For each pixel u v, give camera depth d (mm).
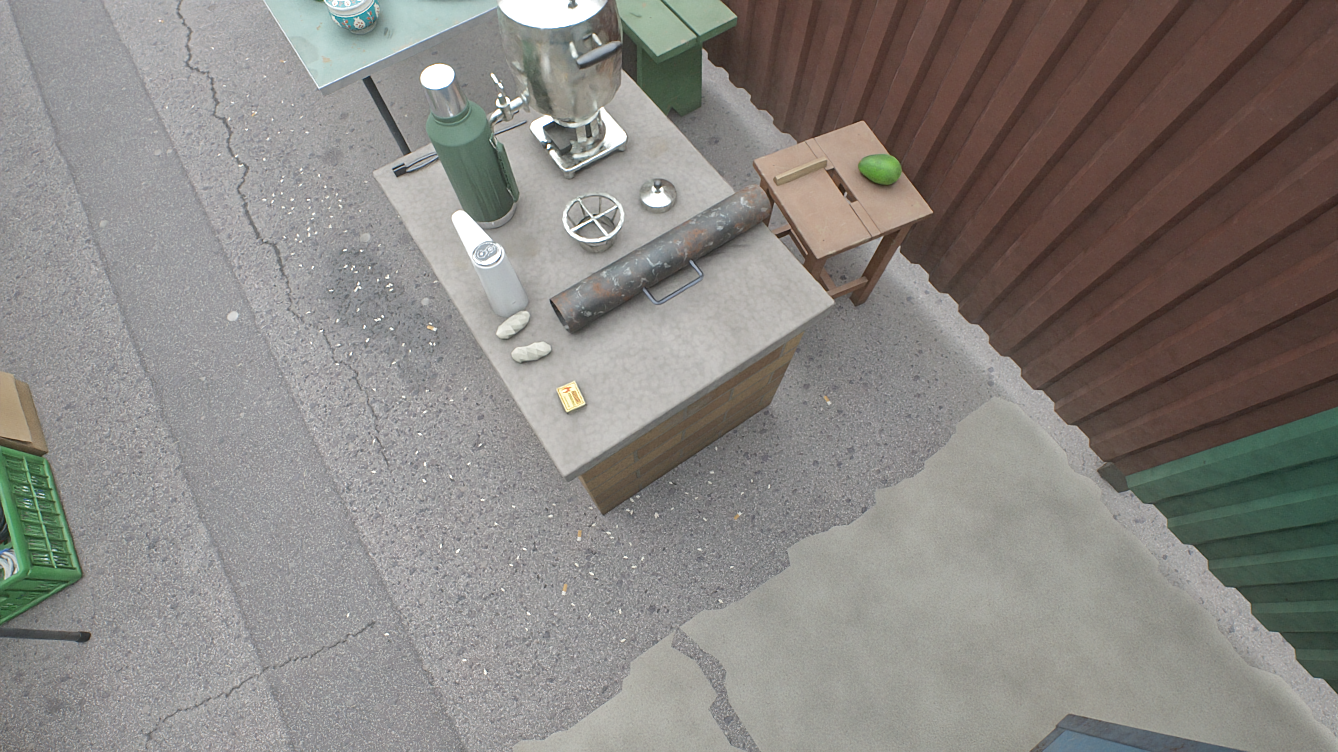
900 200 1439
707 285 1210
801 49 1714
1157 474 1465
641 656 1495
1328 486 1151
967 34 1276
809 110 1829
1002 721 1428
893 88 1512
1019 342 1617
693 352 1157
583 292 1120
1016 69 1219
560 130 1318
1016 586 1540
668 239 1161
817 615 1523
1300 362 1069
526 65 1054
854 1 1473
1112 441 1523
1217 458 1305
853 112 1676
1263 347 1124
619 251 1243
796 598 1539
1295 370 1082
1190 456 1373
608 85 1126
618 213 1278
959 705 1442
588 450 1090
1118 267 1275
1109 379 1431
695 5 1740
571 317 1115
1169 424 1359
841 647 1494
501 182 1178
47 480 1657
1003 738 1415
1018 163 1330
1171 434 1368
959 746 1411
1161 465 1454
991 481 1640
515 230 1266
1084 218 1283
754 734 1428
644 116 1376
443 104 988
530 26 984
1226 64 934
